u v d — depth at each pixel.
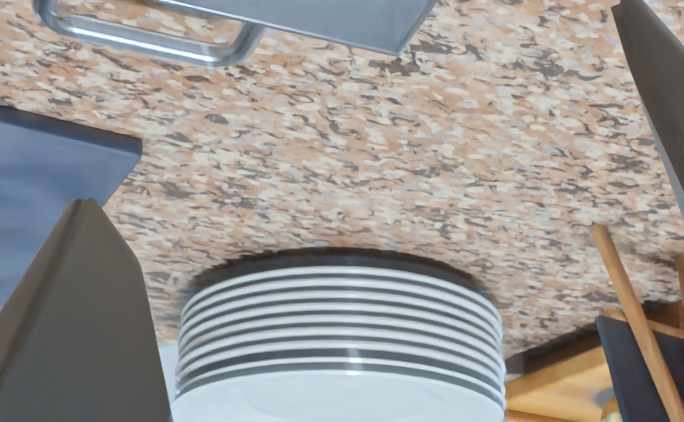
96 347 0.123
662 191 0.560
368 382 0.654
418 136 0.513
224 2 0.378
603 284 0.677
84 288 0.124
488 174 0.547
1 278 0.660
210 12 0.376
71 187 0.547
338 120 0.501
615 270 0.582
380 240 0.623
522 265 0.652
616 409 0.736
